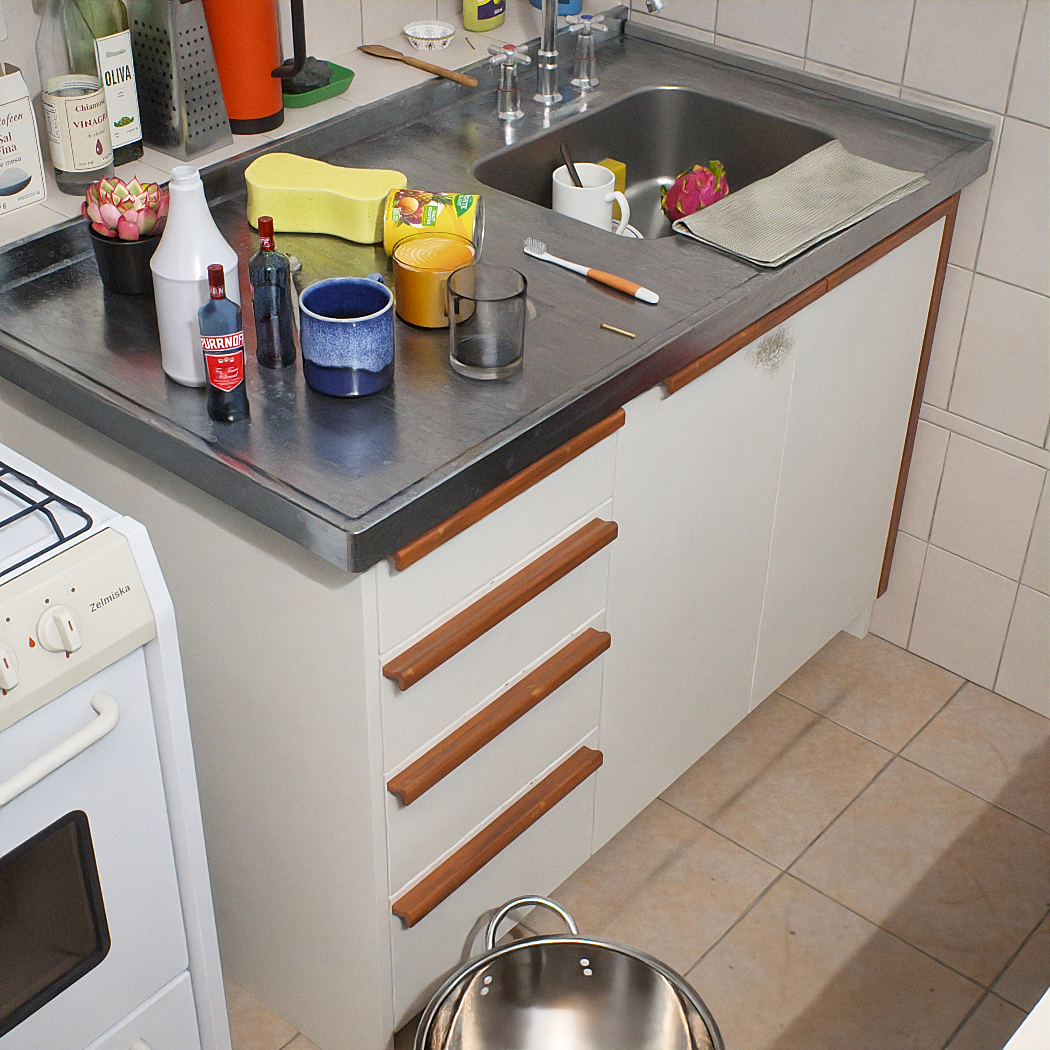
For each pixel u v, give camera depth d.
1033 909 2.244
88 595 1.444
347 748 1.676
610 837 2.188
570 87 2.315
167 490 1.683
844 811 2.388
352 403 1.616
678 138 2.365
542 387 1.649
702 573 2.088
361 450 1.548
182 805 1.636
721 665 2.250
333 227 1.906
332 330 1.573
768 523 2.186
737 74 2.370
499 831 1.893
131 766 1.582
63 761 1.443
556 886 2.117
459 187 2.034
